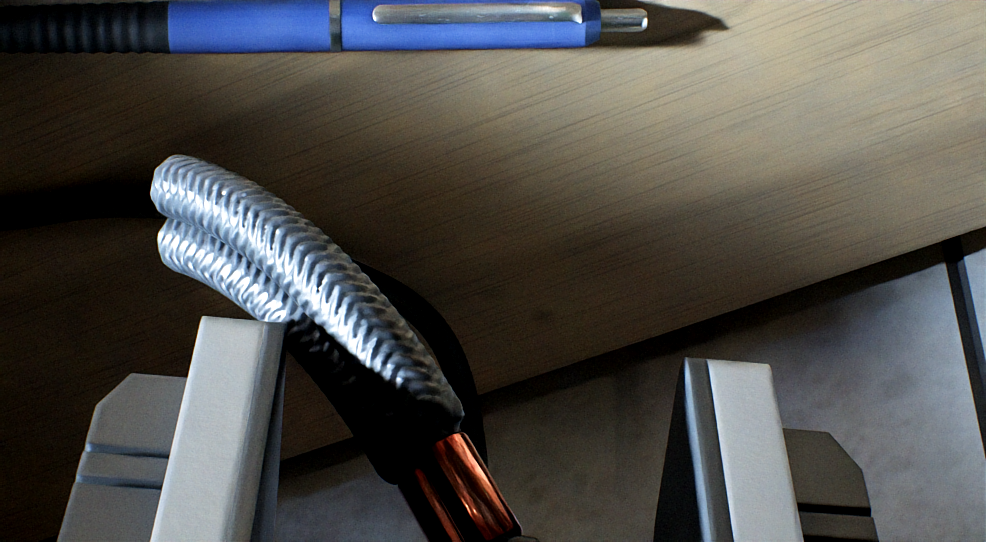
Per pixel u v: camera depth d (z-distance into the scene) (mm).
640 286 517
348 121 468
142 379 180
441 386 178
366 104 464
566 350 535
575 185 487
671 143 478
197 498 160
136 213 479
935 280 527
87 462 170
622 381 554
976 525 489
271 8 433
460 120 469
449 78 459
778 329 540
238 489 162
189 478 162
